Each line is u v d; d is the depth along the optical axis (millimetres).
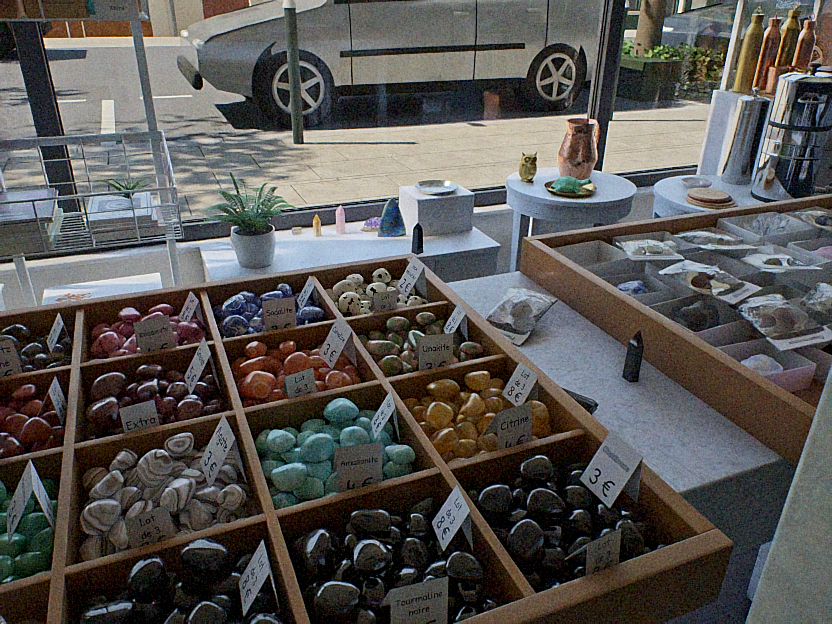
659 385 543
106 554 351
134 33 1713
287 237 2213
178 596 313
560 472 407
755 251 722
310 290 592
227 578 323
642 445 472
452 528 340
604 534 354
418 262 621
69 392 456
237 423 430
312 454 399
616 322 607
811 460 96
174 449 406
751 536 494
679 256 674
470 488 388
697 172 2853
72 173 2002
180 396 475
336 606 297
